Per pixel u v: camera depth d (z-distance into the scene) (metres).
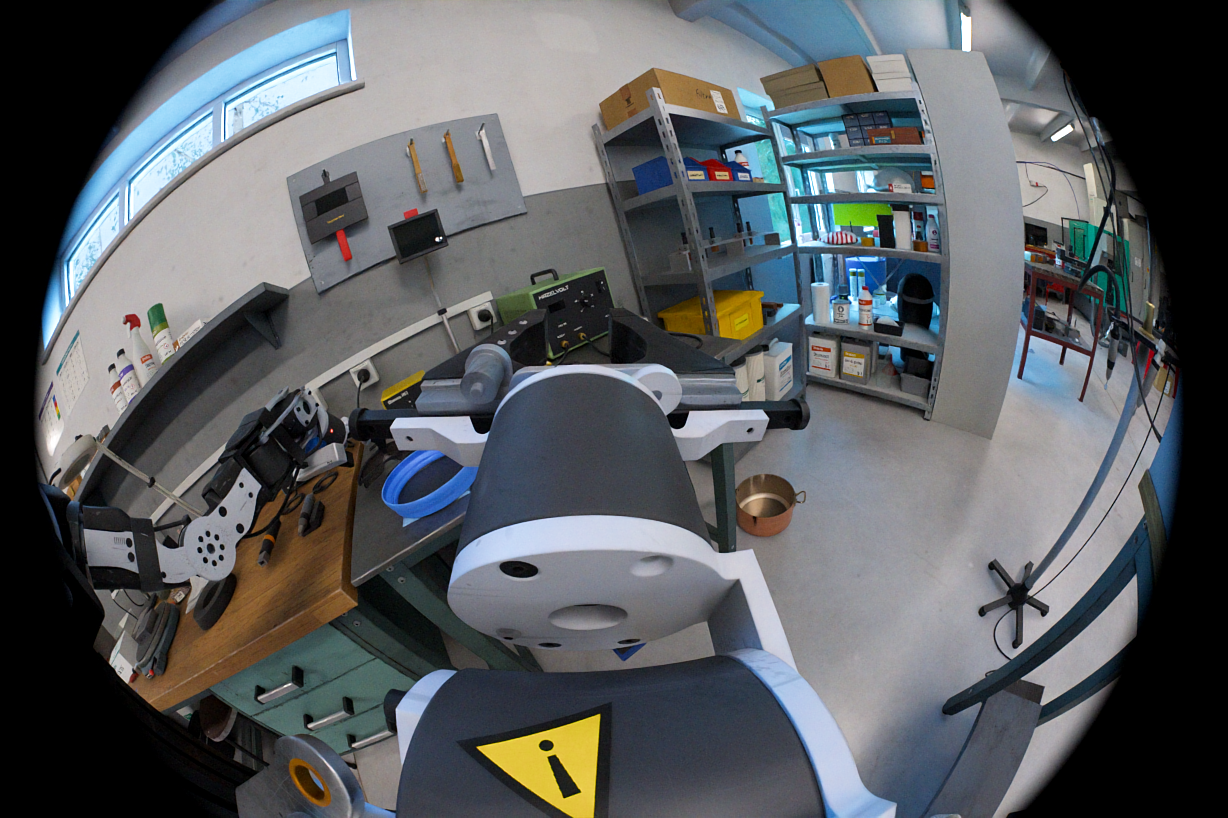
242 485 0.185
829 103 0.869
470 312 0.956
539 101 0.865
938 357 1.115
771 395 1.734
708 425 0.106
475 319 0.969
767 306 1.566
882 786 0.239
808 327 1.730
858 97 0.737
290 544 0.418
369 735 0.372
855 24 0.712
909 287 1.307
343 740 0.329
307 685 0.290
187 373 0.430
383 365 0.876
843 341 1.615
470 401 0.100
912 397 1.353
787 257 2.067
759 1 0.850
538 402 0.075
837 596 0.825
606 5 0.767
